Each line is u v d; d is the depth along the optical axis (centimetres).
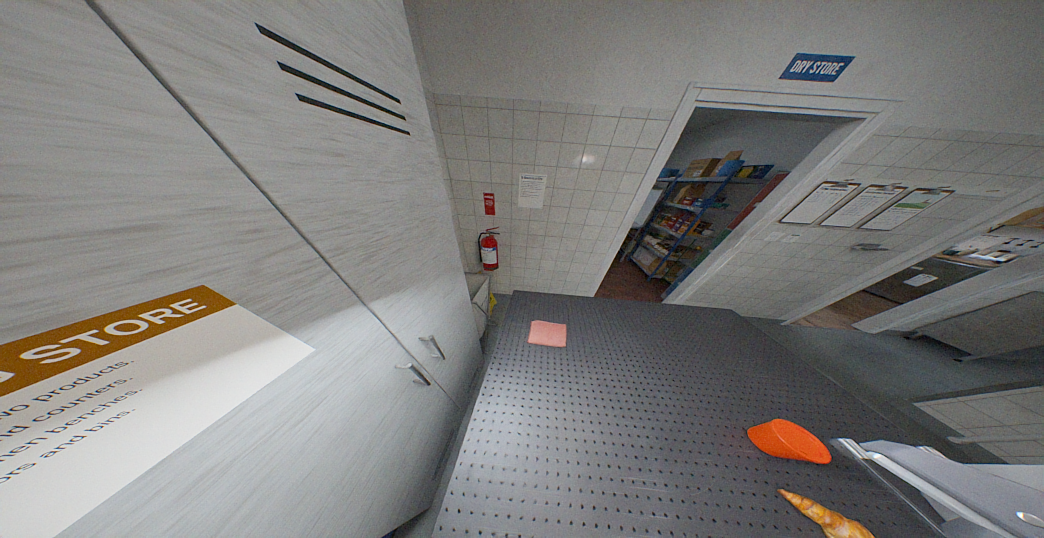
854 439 52.8
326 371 27.2
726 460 46.6
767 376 69.4
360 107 25.9
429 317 52.8
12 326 10.2
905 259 148.6
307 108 20.6
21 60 9.6
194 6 13.7
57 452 11.7
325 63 21.4
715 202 229.2
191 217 14.9
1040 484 62.9
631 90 95.1
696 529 36.8
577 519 36.8
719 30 80.4
